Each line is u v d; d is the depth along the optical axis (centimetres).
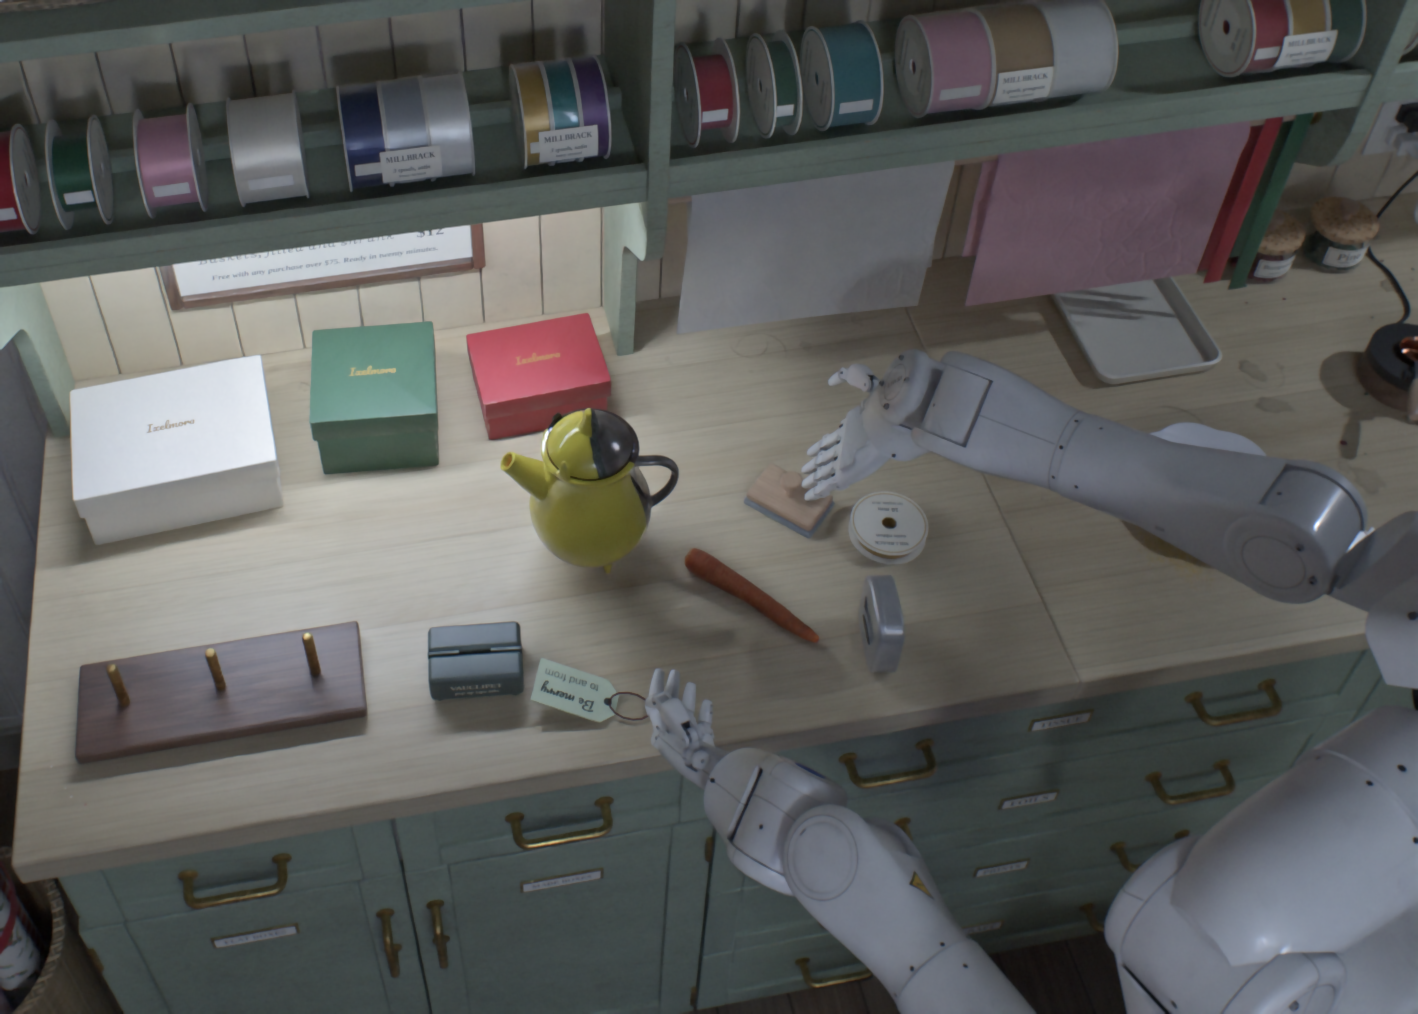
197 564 178.8
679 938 200.3
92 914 168.4
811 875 125.4
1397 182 217.1
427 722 163.9
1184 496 131.4
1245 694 181.4
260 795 158.5
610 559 169.3
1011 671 166.7
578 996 209.4
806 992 230.5
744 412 193.3
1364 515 128.6
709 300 181.3
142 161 152.6
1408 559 120.3
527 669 168.2
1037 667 167.0
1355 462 185.7
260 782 159.5
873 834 124.8
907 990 118.1
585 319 195.2
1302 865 89.2
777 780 132.1
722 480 185.8
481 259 194.7
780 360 199.3
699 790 173.0
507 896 184.5
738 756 139.1
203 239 155.7
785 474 180.0
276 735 163.2
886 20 181.0
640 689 166.1
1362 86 169.2
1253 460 132.2
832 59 159.6
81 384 199.0
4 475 211.2
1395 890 89.7
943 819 190.7
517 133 162.7
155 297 191.7
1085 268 189.2
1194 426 187.5
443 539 180.6
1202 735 185.6
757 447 189.3
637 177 160.0
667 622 172.0
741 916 200.4
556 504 166.8
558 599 174.4
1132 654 167.9
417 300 199.9
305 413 194.7
